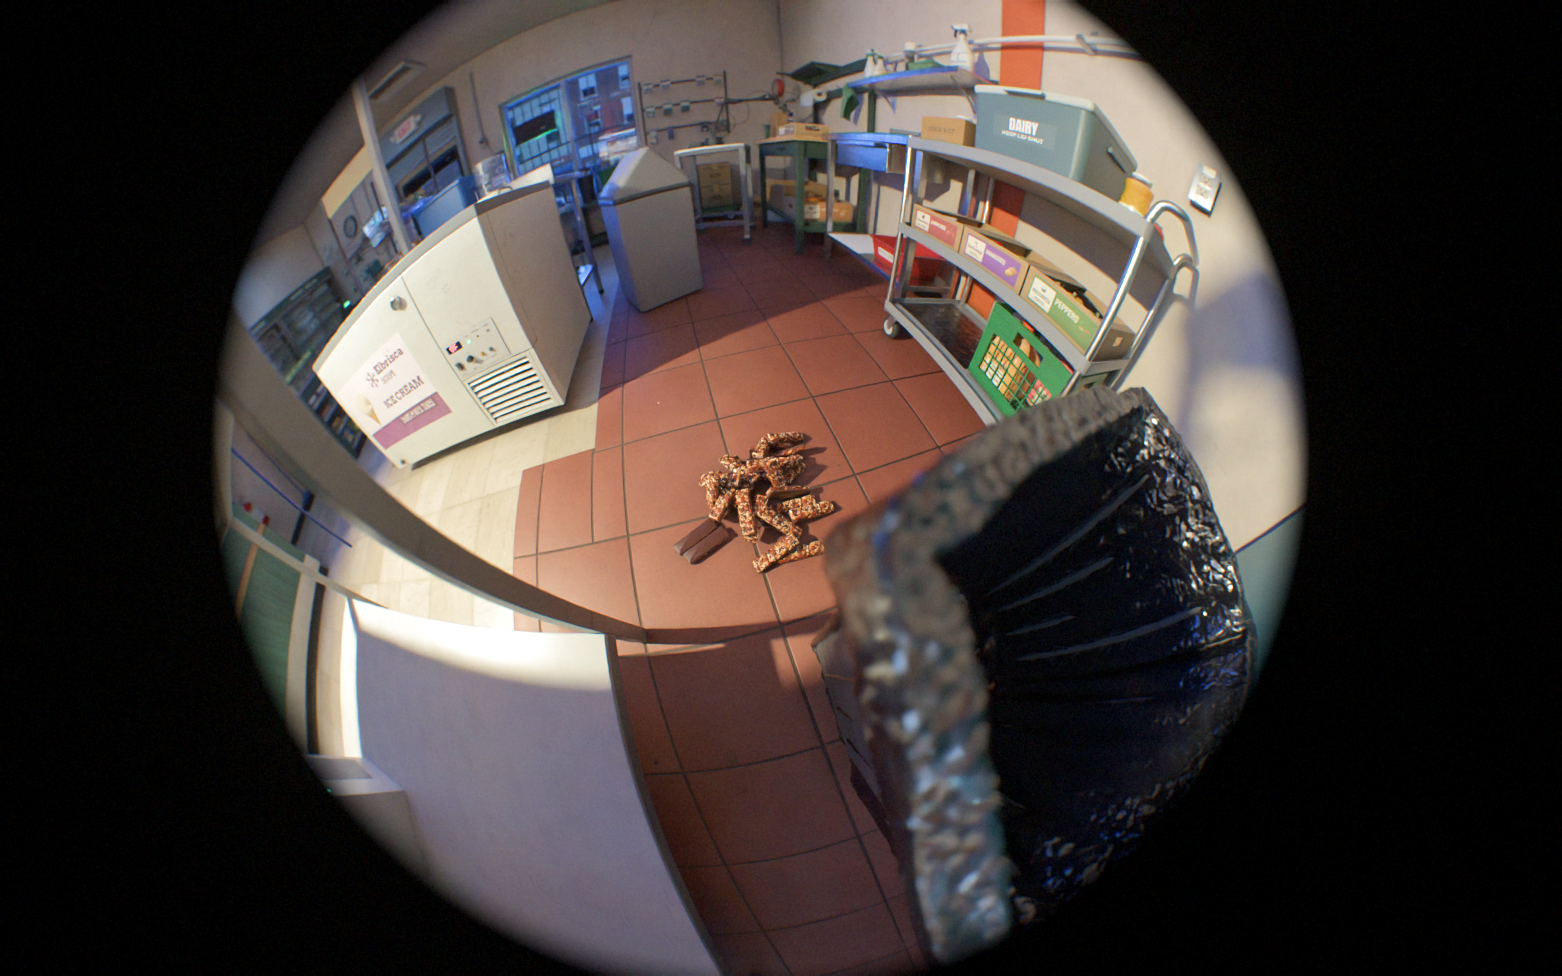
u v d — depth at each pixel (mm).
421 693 243
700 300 1476
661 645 601
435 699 252
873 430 938
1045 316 485
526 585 277
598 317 1503
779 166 2533
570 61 793
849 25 520
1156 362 331
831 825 303
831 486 832
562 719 317
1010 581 499
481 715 274
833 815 322
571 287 1106
